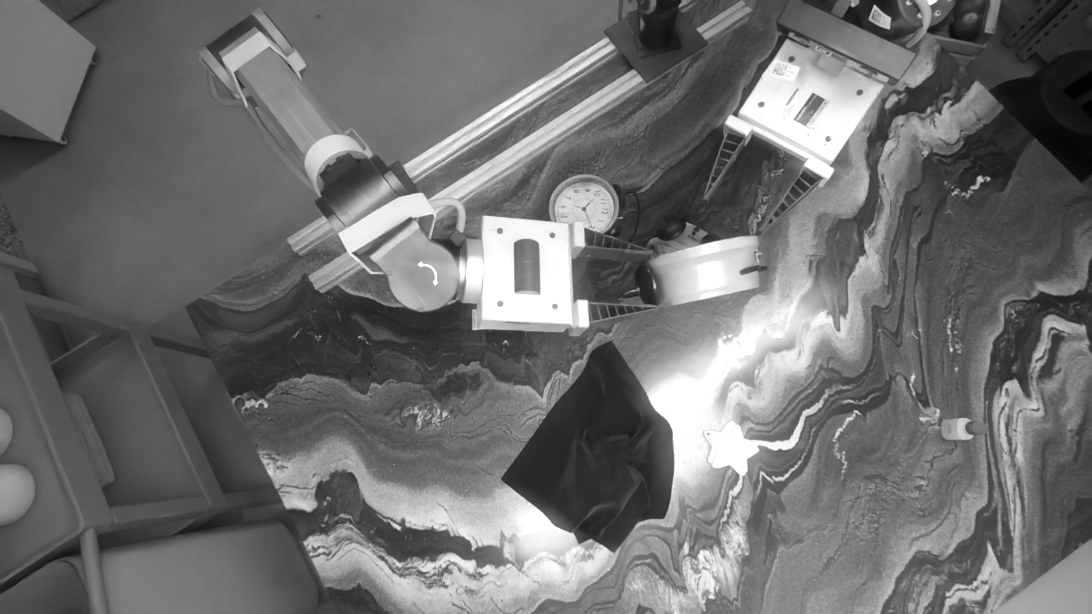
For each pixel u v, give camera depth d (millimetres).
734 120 607
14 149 2242
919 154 1021
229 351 1040
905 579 873
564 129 1053
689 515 917
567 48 2150
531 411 973
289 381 1018
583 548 918
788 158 1039
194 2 2334
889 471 908
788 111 595
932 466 905
